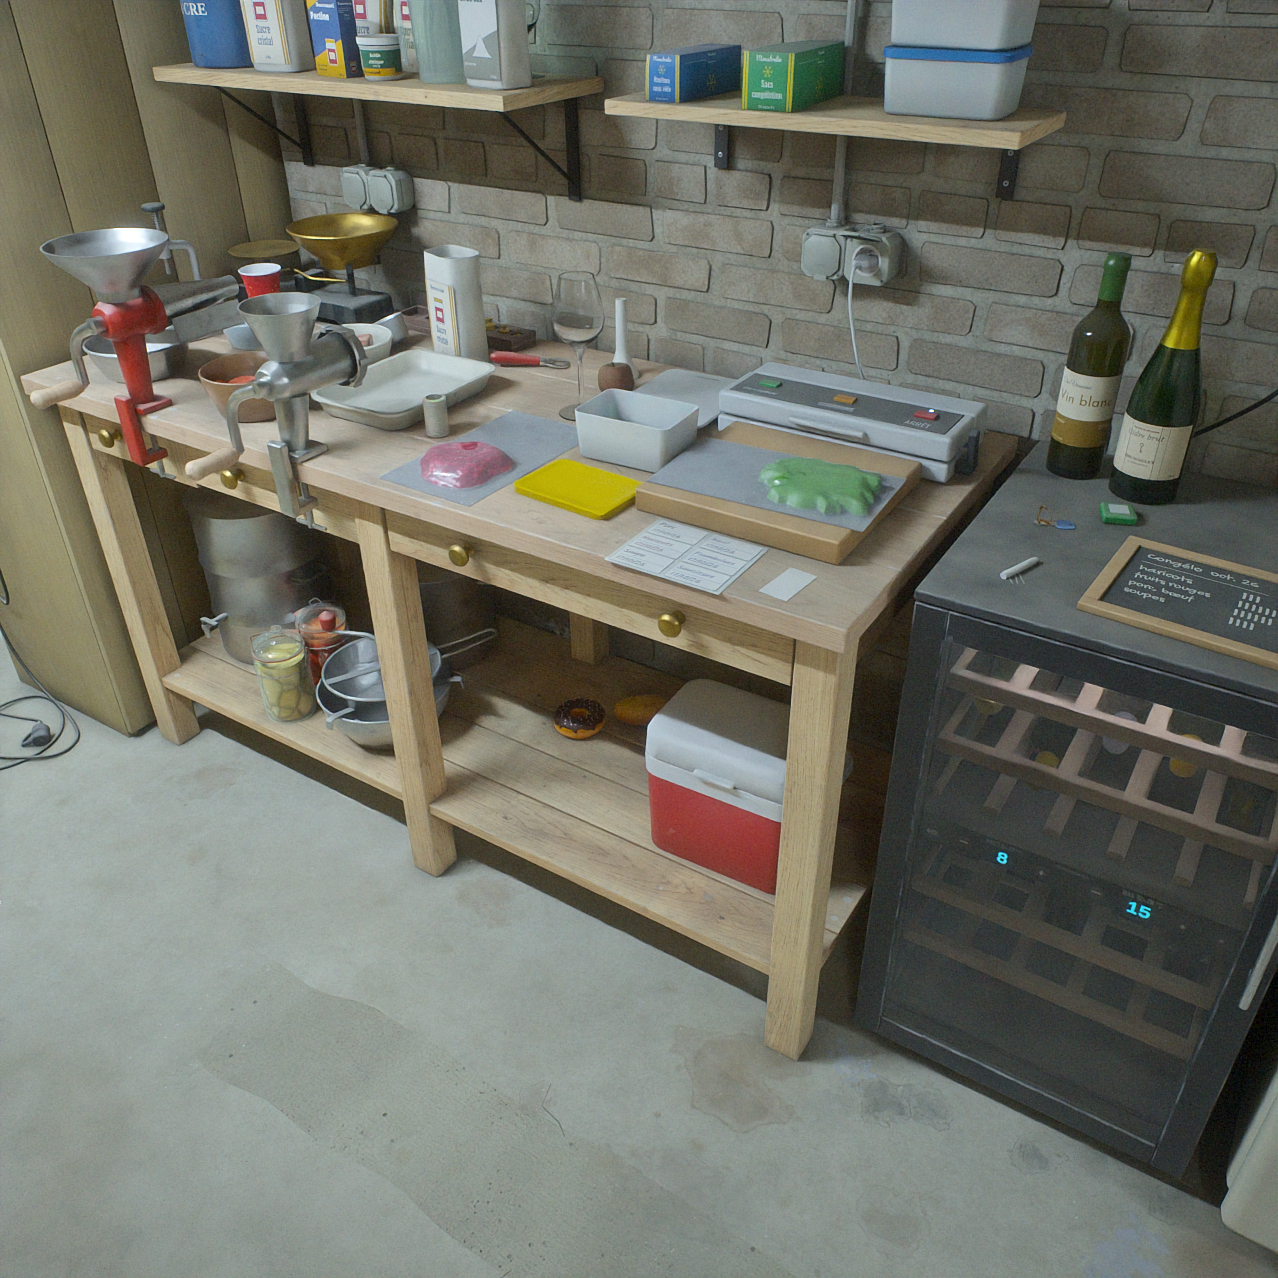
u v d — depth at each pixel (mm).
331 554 2677
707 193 1814
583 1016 1810
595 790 2009
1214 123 1391
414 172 2123
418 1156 1606
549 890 2046
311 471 1634
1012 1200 1544
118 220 2058
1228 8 1329
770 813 1689
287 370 1576
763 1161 1596
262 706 2234
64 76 1902
